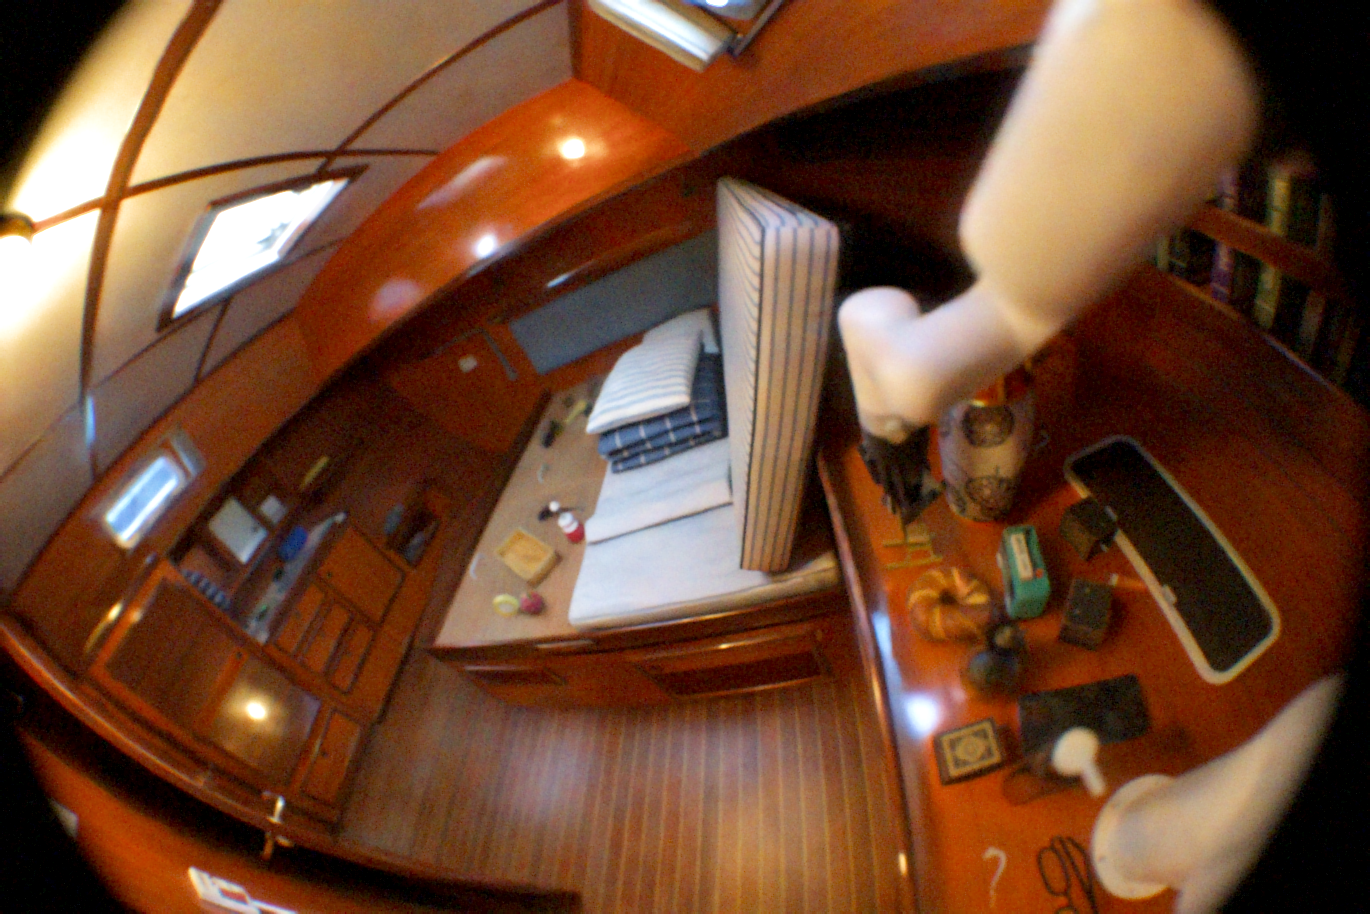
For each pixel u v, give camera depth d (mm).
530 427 2524
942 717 362
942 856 252
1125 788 188
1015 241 139
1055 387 604
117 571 816
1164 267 289
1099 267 115
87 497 678
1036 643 360
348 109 574
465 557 1755
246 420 1513
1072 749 168
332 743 1458
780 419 661
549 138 1224
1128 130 63
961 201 863
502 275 2344
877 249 1410
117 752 274
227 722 1020
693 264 2222
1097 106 67
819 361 596
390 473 2666
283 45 274
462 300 2446
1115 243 100
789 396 635
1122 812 170
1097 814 193
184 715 849
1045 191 110
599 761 1284
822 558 920
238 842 357
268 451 2009
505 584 1515
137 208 289
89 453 605
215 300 872
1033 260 137
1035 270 139
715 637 1043
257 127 404
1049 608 379
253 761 1045
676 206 2067
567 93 1123
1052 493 479
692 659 1105
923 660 422
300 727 1342
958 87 660
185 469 1199
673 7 430
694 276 2265
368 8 319
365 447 2575
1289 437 195
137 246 355
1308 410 105
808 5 308
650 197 2043
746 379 683
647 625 1042
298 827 505
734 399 907
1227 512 278
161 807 248
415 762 1500
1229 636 200
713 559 1052
